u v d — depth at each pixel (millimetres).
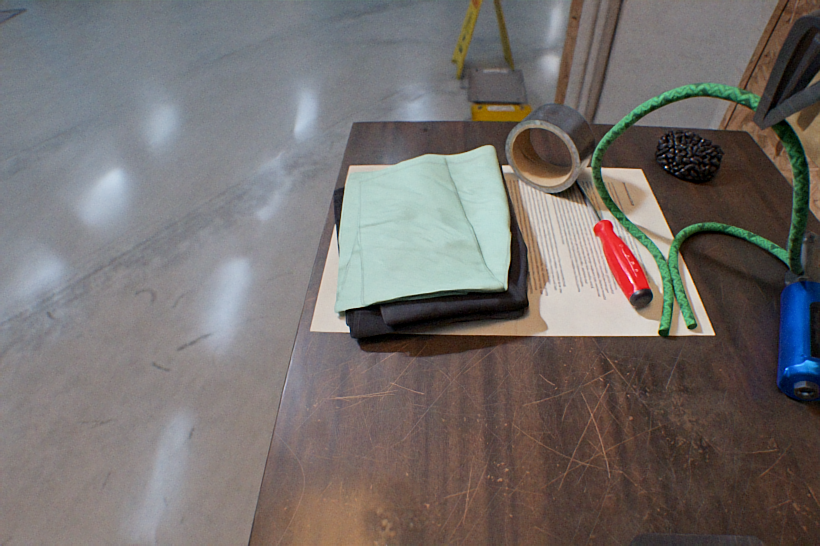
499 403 367
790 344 351
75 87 2943
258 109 2493
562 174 539
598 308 425
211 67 2959
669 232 490
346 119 2360
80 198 2035
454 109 2384
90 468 1175
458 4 3580
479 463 335
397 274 421
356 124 663
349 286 437
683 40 1414
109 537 1053
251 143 2254
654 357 387
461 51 2586
